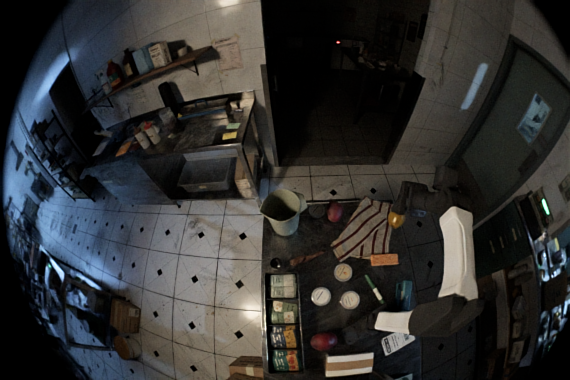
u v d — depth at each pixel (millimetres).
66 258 1068
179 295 1252
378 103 2537
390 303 547
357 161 2159
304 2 2842
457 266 212
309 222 752
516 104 797
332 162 2146
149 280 1284
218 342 1049
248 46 1012
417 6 1630
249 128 1633
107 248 1388
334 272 632
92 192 1885
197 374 815
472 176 1682
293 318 505
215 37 910
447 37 800
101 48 566
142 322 1002
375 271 625
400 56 2722
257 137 1640
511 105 874
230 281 1381
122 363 575
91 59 577
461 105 1330
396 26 2272
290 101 2979
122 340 662
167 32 765
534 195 585
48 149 662
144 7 505
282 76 3692
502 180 1180
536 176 647
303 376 399
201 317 1164
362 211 767
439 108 1411
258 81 1257
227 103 1169
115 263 1304
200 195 1603
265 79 1246
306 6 2934
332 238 711
